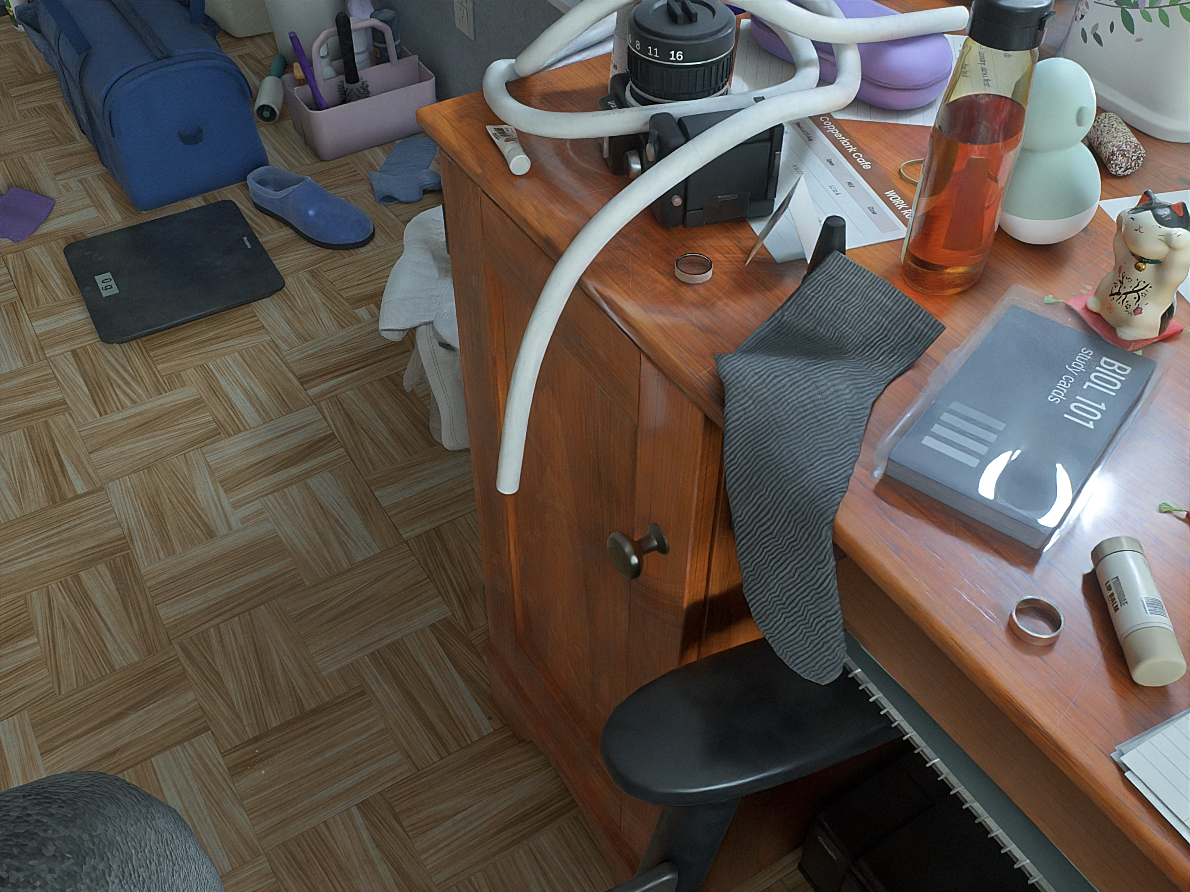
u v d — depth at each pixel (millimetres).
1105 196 725
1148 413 586
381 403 1674
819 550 544
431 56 2191
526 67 778
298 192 1930
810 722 662
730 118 643
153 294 1812
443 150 796
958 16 782
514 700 1231
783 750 650
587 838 1208
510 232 760
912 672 555
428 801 1237
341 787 1248
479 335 892
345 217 1917
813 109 668
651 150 665
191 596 1428
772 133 679
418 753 1277
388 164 2117
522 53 776
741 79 829
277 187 2041
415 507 1532
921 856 1059
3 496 1543
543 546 980
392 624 1399
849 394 569
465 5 1962
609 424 759
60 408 1664
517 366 700
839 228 592
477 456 1019
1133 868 487
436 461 1592
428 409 1665
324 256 1924
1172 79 751
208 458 1594
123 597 1426
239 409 1664
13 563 1463
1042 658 482
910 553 521
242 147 2029
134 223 1989
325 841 1205
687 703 668
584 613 954
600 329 697
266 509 1529
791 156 755
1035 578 511
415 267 1355
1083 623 494
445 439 1270
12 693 1329
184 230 1934
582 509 864
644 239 691
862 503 542
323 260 1916
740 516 587
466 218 820
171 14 2023
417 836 1209
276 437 1624
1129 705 466
